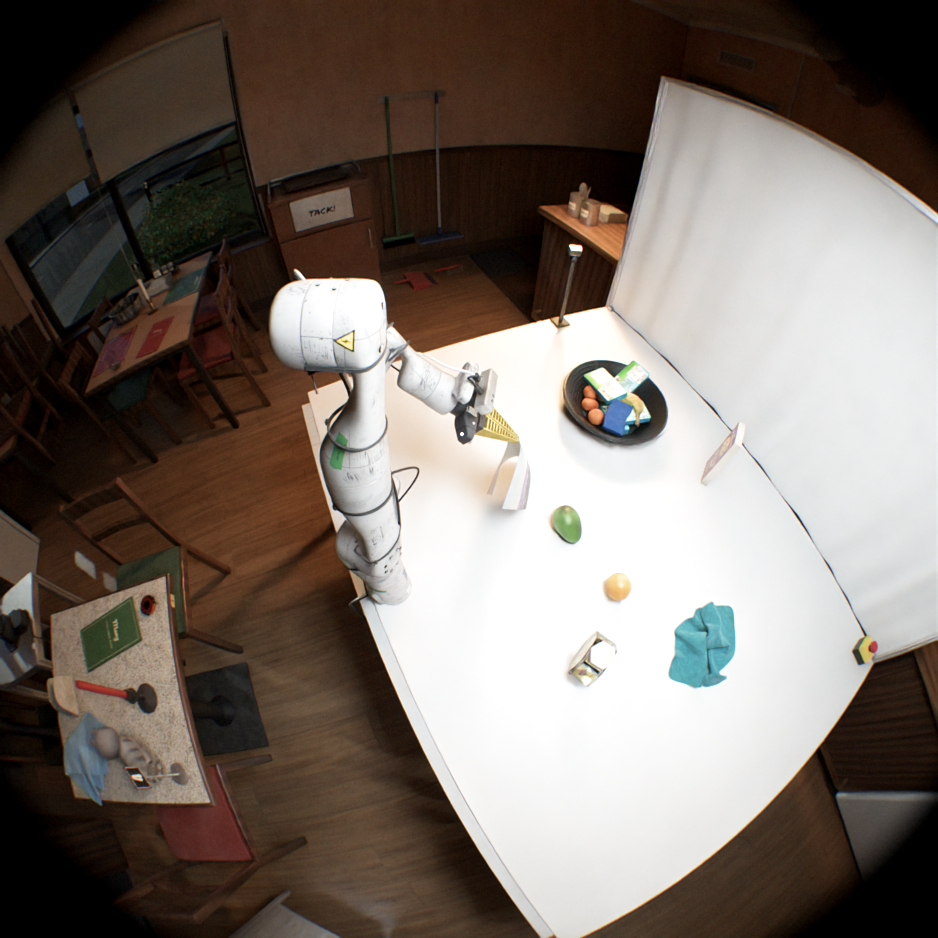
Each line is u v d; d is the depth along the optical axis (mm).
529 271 3147
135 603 848
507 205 3016
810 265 691
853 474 781
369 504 499
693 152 826
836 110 1064
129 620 811
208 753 1154
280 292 305
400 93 1844
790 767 598
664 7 1345
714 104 644
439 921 825
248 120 1562
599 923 425
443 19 1401
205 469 1971
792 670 757
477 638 845
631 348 1414
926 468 522
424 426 1170
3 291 1140
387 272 3098
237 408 2226
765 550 961
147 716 673
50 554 1548
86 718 604
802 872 691
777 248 761
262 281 2636
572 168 2873
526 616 875
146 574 1163
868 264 519
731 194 804
